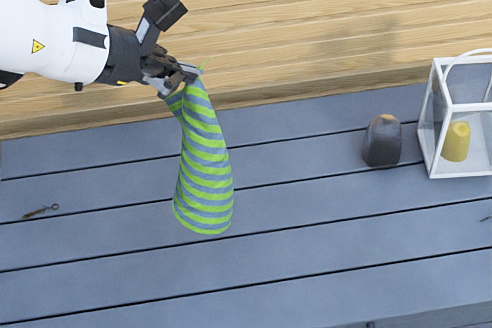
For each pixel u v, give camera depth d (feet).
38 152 5.279
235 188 5.067
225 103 5.908
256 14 5.276
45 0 4.893
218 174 3.945
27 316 4.505
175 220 4.908
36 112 5.708
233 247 4.774
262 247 4.770
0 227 4.899
